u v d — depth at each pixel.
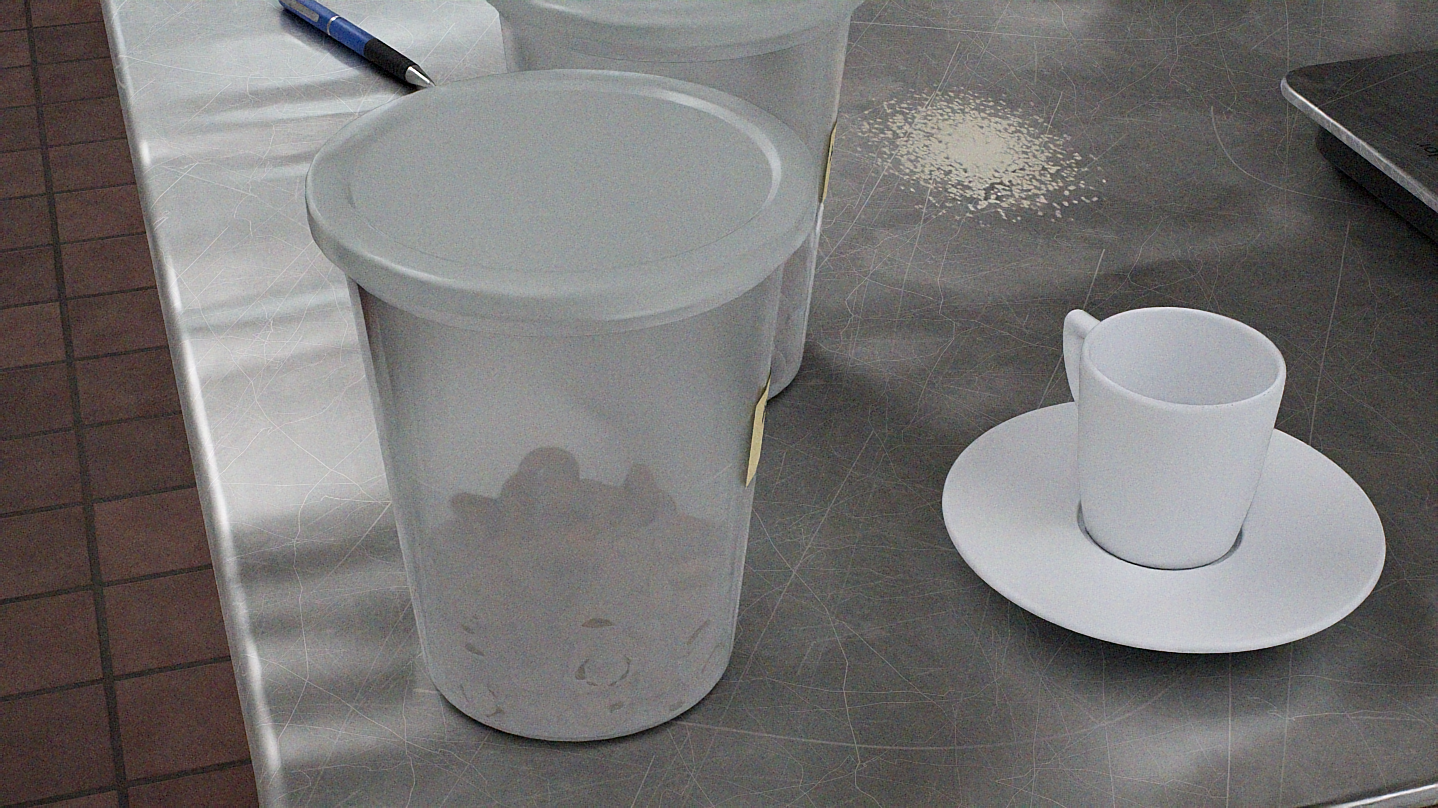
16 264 2.663
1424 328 0.734
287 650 0.578
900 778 0.537
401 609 0.594
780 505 0.639
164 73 0.912
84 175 2.880
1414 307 0.746
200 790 1.848
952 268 0.768
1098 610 0.571
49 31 3.313
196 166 0.835
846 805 0.528
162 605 2.071
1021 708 0.560
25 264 2.663
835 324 0.733
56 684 1.968
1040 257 0.776
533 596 0.530
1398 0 0.997
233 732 1.913
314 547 0.619
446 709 0.558
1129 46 0.947
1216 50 0.944
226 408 0.683
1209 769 0.540
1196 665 0.576
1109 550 0.599
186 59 0.925
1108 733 0.552
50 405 2.381
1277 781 0.537
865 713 0.558
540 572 0.551
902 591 0.603
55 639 2.025
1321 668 0.575
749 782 0.535
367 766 0.539
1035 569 0.588
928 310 0.741
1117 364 0.607
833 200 0.814
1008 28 0.964
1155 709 0.560
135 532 2.175
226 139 0.856
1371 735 0.552
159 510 2.209
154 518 2.196
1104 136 0.865
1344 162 0.826
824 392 0.694
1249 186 0.827
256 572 0.608
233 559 0.614
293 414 0.680
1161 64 0.930
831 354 0.715
